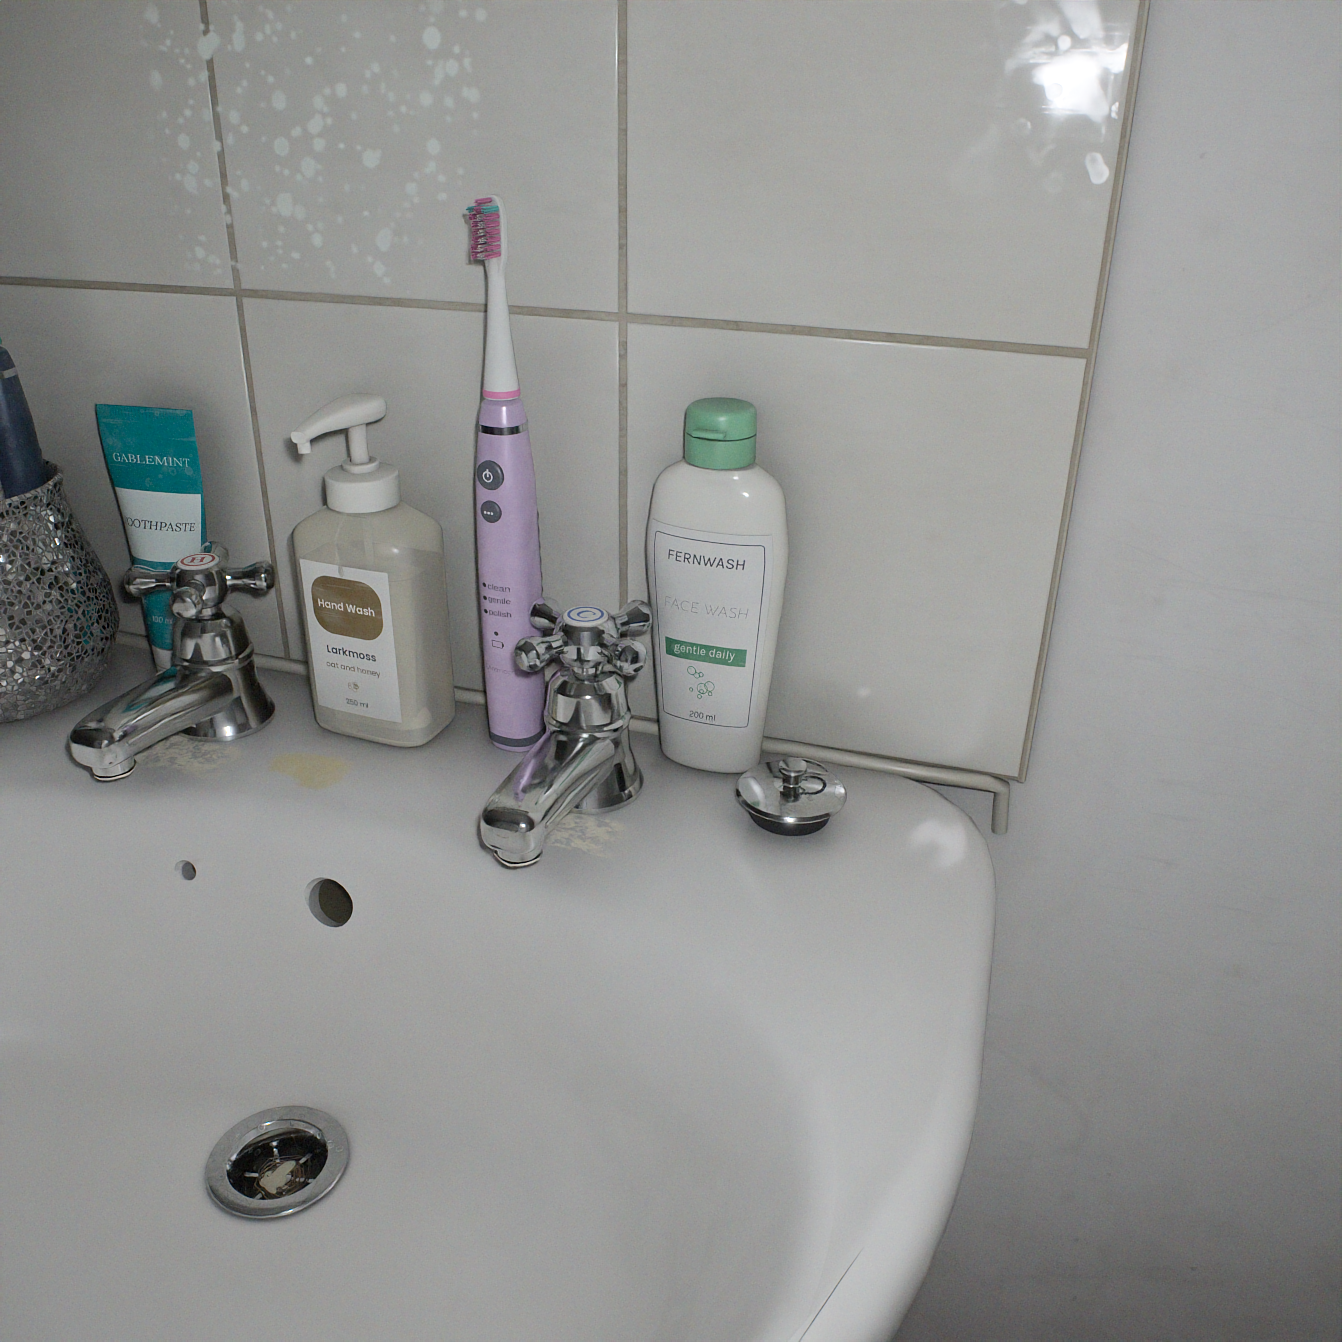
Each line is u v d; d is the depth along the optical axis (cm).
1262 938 56.7
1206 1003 59.2
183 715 55.6
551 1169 50.1
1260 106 42.5
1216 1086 61.1
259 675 65.5
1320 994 57.1
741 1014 42.1
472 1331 44.5
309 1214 50.3
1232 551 49.5
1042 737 55.7
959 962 45.1
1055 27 42.7
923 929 46.4
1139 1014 60.6
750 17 45.5
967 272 47.2
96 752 51.5
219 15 51.6
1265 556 49.2
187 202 56.0
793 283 49.4
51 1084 55.1
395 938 53.5
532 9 47.7
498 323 50.1
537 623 54.1
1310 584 49.1
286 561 63.2
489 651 56.5
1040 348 47.7
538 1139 51.0
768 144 47.3
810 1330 30.4
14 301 61.3
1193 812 55.0
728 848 51.5
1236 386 46.8
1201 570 50.3
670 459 54.4
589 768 51.1
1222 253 44.9
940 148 45.6
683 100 47.5
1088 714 54.5
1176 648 52.0
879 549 53.2
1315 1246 63.7
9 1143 52.1
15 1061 55.3
